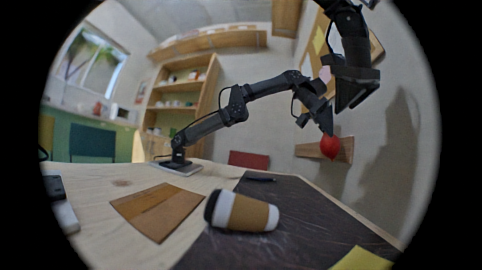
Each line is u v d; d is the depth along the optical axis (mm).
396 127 88
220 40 1217
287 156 1058
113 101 1189
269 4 951
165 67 1313
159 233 87
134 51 1269
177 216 140
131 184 176
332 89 392
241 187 356
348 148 274
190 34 1188
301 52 832
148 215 111
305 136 767
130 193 143
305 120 347
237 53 1310
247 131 1157
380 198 98
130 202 116
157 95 1323
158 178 272
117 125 1037
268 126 1127
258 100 1177
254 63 1245
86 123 512
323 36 367
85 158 488
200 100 1013
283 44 1219
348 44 90
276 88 378
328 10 75
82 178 66
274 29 925
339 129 361
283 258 79
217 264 69
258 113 1160
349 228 97
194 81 1056
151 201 151
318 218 164
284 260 75
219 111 391
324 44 384
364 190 167
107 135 414
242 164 1055
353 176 234
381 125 142
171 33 1576
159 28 1341
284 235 128
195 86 1147
